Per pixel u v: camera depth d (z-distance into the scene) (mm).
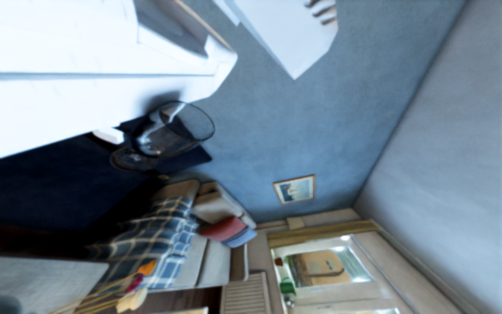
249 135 871
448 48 586
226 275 1206
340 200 1781
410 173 964
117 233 702
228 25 495
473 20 506
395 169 1064
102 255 595
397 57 618
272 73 622
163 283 679
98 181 590
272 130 857
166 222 692
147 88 68
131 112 72
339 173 1296
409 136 873
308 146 991
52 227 444
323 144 989
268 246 1814
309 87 682
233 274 1280
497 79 508
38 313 230
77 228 487
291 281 1385
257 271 1585
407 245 1263
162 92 80
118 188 655
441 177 798
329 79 662
